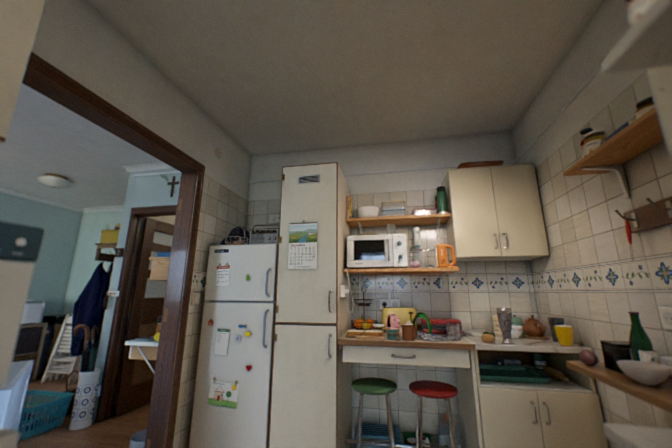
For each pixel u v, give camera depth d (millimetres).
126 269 3058
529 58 1777
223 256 2176
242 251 2154
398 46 1693
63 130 2584
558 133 1863
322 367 1855
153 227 3370
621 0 1324
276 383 1889
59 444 2327
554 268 1965
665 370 921
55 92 1317
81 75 1397
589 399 1567
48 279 4506
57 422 2621
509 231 2083
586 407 1561
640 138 1120
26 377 1714
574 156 1698
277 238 2273
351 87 2033
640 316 1286
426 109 2274
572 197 1734
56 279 4612
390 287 2479
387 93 2093
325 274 1988
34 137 2702
